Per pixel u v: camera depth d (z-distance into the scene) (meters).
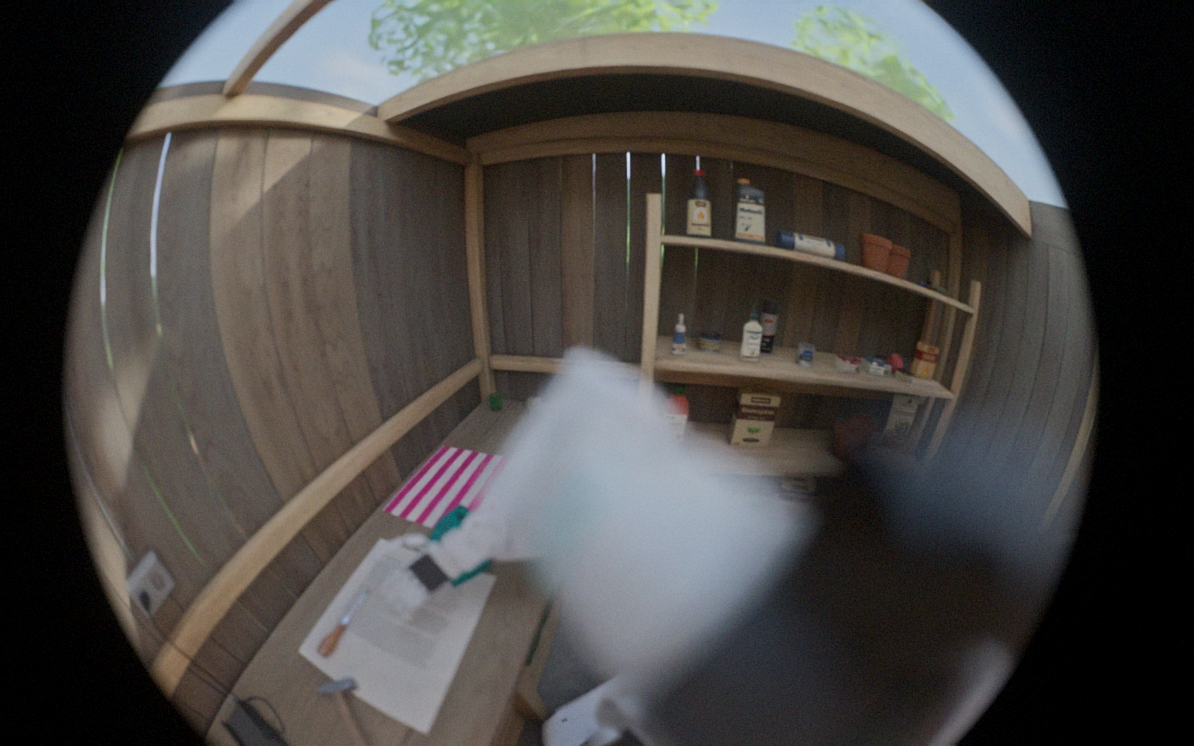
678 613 0.080
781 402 1.313
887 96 0.301
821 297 1.093
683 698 0.062
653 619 0.084
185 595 0.161
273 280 0.471
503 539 0.520
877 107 0.337
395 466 0.966
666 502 0.110
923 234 0.800
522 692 0.519
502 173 1.168
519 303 1.392
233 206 0.306
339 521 0.701
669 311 1.275
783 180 0.947
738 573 0.080
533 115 0.936
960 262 0.714
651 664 0.078
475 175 1.134
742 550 0.086
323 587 0.529
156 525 0.150
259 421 0.470
